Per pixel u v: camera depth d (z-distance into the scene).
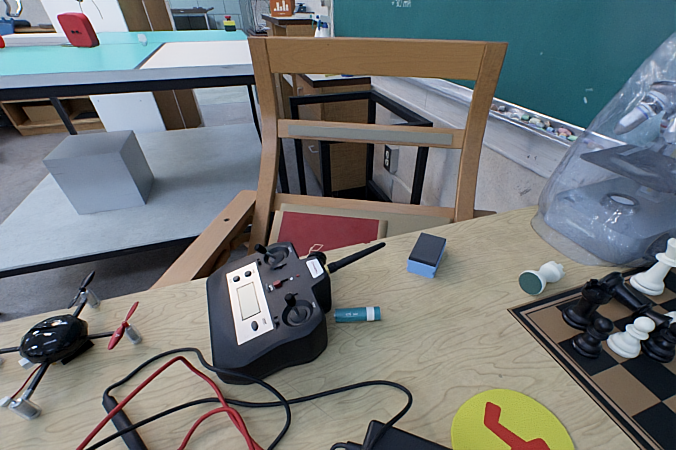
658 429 0.246
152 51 1.223
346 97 1.351
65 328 0.278
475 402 0.261
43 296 1.333
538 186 0.789
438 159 1.175
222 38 1.638
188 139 2.179
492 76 0.660
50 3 1.855
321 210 0.797
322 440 0.241
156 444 0.238
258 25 2.727
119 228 1.333
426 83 1.081
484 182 0.969
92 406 0.260
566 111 0.669
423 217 0.768
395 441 0.213
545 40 0.679
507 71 0.788
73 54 1.147
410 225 0.765
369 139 0.772
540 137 0.739
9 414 0.254
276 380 0.278
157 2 2.318
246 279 0.322
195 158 1.920
